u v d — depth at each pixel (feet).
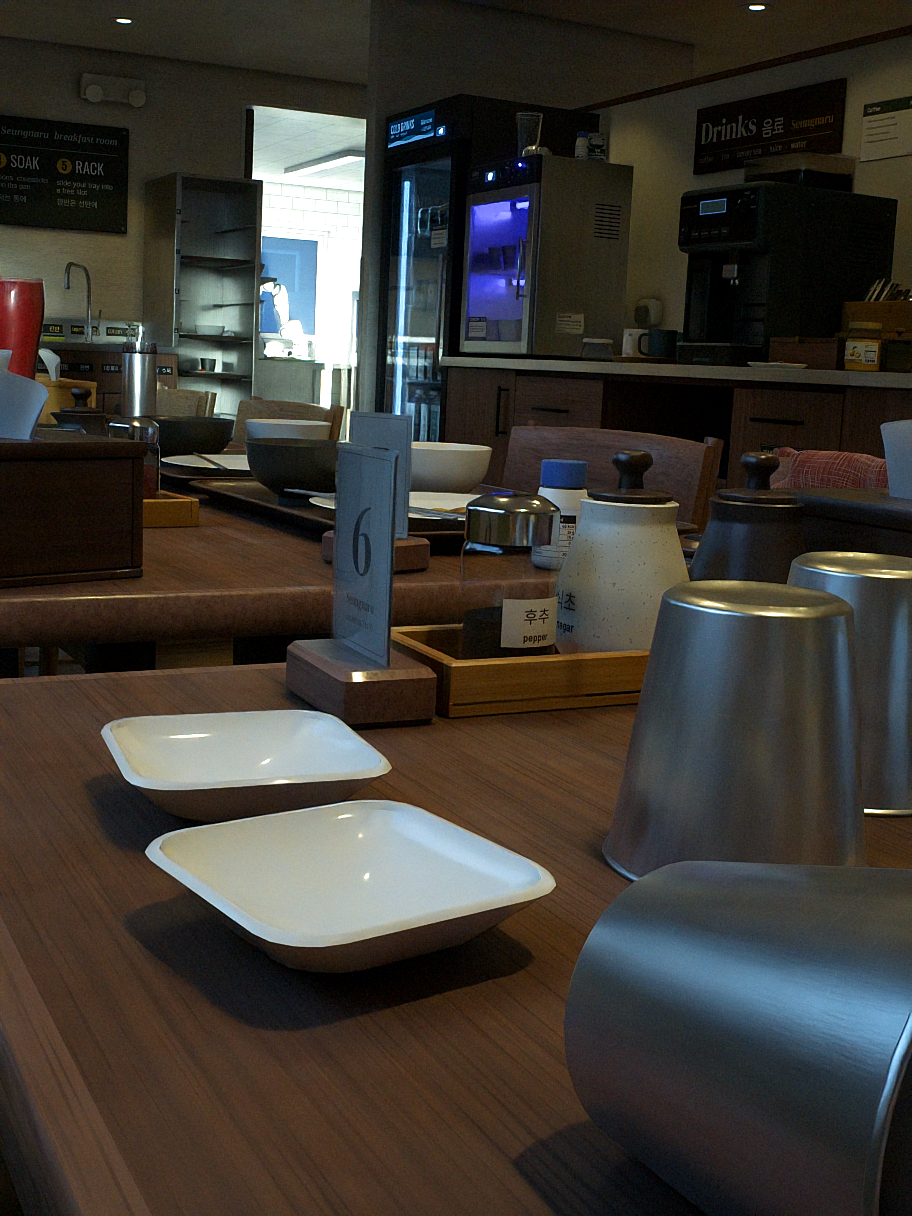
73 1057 0.894
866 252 11.433
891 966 0.600
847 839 1.233
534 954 1.090
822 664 1.207
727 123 13.886
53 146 20.047
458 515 3.507
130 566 2.817
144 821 1.357
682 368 11.448
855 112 12.373
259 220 19.937
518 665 1.843
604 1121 0.766
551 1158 0.805
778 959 0.657
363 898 1.145
